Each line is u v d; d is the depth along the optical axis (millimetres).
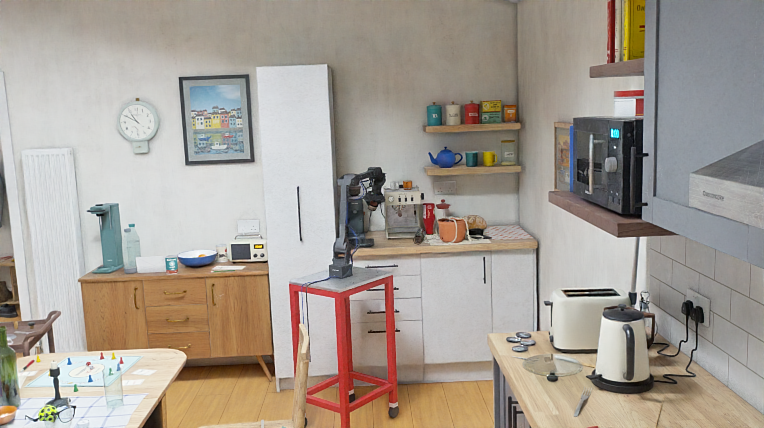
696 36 1567
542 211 4334
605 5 3080
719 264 2154
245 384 4713
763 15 1290
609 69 2361
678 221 1679
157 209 4930
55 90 4794
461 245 4392
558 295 2494
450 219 4460
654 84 1782
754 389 1986
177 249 4975
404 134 4902
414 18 4791
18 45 4744
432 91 4865
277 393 4544
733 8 1408
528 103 4580
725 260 2117
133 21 4742
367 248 4394
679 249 2426
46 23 4729
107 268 4745
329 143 4317
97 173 4882
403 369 4608
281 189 4349
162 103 4826
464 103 4883
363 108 4869
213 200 4932
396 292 4465
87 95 4804
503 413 2663
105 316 4593
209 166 4897
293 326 3929
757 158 1135
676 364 2330
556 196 2519
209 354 4649
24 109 4806
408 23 4794
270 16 4763
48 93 4795
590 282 3451
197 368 5039
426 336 4512
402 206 4646
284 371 4519
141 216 4934
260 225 4967
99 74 4786
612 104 3045
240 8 4750
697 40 1563
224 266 4710
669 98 1718
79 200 4906
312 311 4467
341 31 4790
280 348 4496
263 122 4287
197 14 4747
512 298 4492
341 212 3965
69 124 4829
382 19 4786
